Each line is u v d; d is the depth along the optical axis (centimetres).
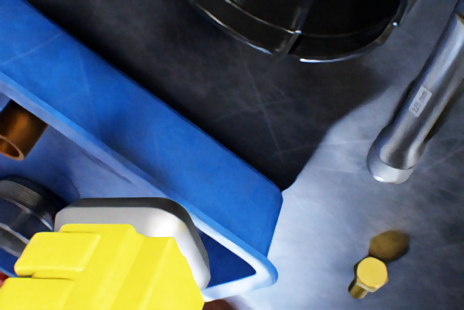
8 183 62.4
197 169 42.4
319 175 42.5
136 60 41.3
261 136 41.9
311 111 37.9
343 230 46.4
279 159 43.0
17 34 39.9
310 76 35.6
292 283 56.7
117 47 41.1
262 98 38.8
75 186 59.3
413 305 50.5
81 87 40.6
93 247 9.6
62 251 9.6
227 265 47.8
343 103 36.2
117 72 42.1
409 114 32.0
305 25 20.8
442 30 29.7
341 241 47.7
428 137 35.4
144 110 42.1
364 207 43.1
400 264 46.7
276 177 44.8
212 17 20.9
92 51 41.9
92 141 38.8
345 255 49.0
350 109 36.3
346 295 54.0
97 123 40.3
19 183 62.2
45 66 40.0
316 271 53.0
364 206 43.0
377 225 44.1
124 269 9.2
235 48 36.5
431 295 48.1
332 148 39.7
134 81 42.6
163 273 9.2
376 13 19.3
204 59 38.4
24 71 39.3
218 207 42.2
